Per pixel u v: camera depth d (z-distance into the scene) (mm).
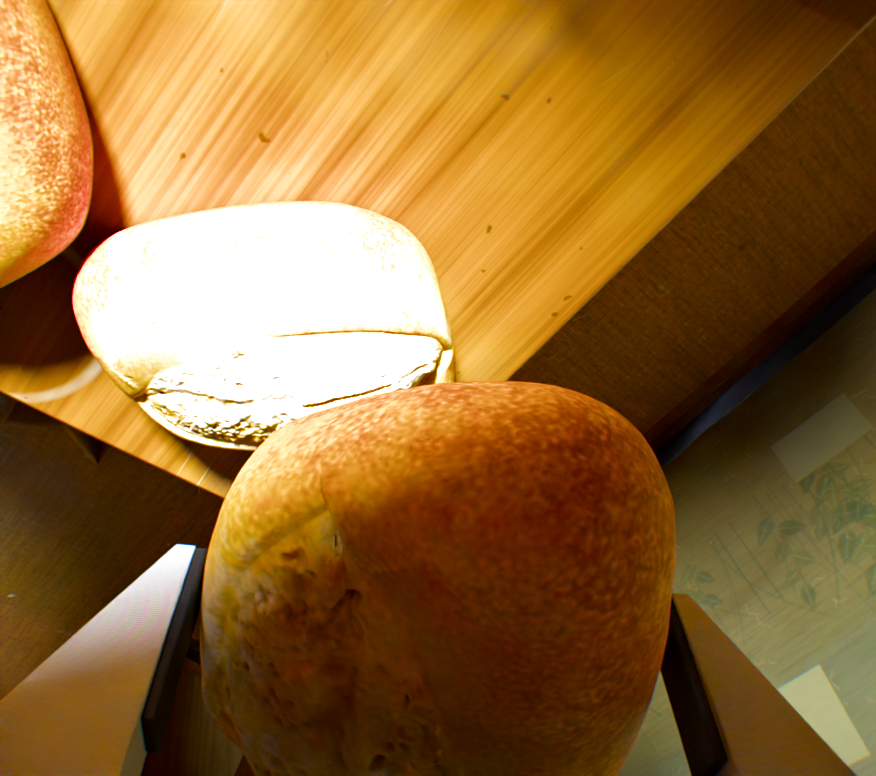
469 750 108
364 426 110
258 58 213
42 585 1269
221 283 209
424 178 240
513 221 253
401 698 106
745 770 106
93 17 200
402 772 113
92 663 104
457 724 106
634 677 105
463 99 228
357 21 211
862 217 1090
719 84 236
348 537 101
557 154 242
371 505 99
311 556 106
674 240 1065
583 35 222
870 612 896
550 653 97
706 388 1233
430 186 242
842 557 958
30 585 1266
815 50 234
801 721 115
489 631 96
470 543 94
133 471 1158
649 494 99
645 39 225
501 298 269
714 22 225
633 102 236
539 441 98
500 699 101
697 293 1123
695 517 1168
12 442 1095
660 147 246
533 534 93
